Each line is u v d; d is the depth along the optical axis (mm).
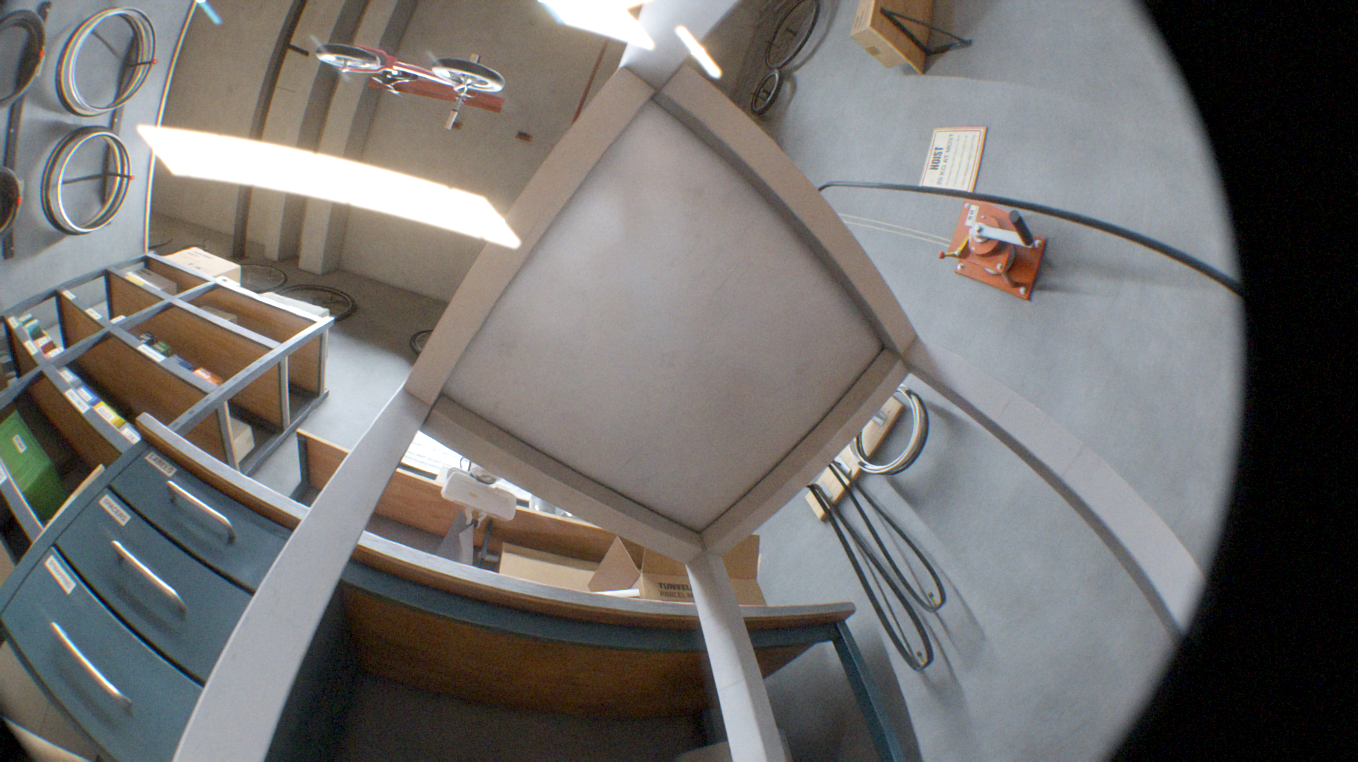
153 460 412
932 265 782
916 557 600
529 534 1328
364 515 226
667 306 366
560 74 2729
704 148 305
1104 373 231
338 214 3001
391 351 2425
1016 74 362
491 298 325
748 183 316
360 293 3062
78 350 612
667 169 314
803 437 434
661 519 468
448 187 3122
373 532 1228
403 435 313
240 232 2638
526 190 289
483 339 379
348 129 2566
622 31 2551
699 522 488
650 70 227
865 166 1118
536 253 345
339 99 2444
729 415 417
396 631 617
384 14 2144
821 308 365
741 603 788
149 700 125
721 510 480
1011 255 498
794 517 1088
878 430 857
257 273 2647
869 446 872
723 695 288
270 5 2085
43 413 550
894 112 943
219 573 376
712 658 336
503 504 954
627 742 787
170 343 1243
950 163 699
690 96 256
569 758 707
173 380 900
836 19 1287
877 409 377
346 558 192
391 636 631
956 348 666
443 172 3064
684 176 316
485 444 386
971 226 573
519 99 2819
